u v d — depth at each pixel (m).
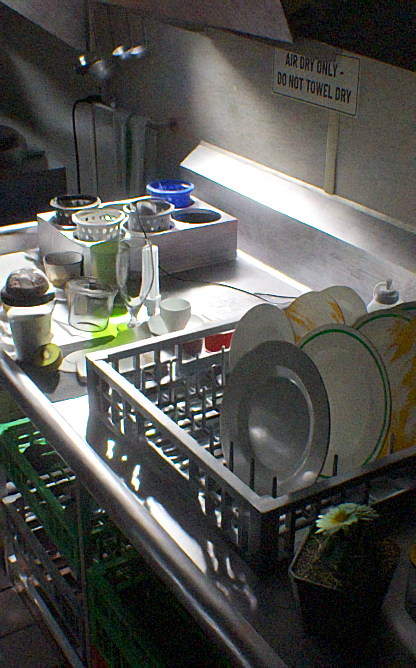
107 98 2.812
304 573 1.024
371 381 1.243
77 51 2.927
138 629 1.590
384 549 1.062
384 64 1.735
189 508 1.278
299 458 1.217
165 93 2.491
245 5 1.202
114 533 1.882
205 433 1.446
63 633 2.137
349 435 1.281
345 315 1.580
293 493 1.144
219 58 2.222
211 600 1.015
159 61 2.481
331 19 1.175
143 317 1.860
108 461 1.383
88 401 1.519
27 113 3.438
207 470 1.205
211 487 1.222
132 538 1.140
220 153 2.300
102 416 1.482
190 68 2.349
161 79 2.493
